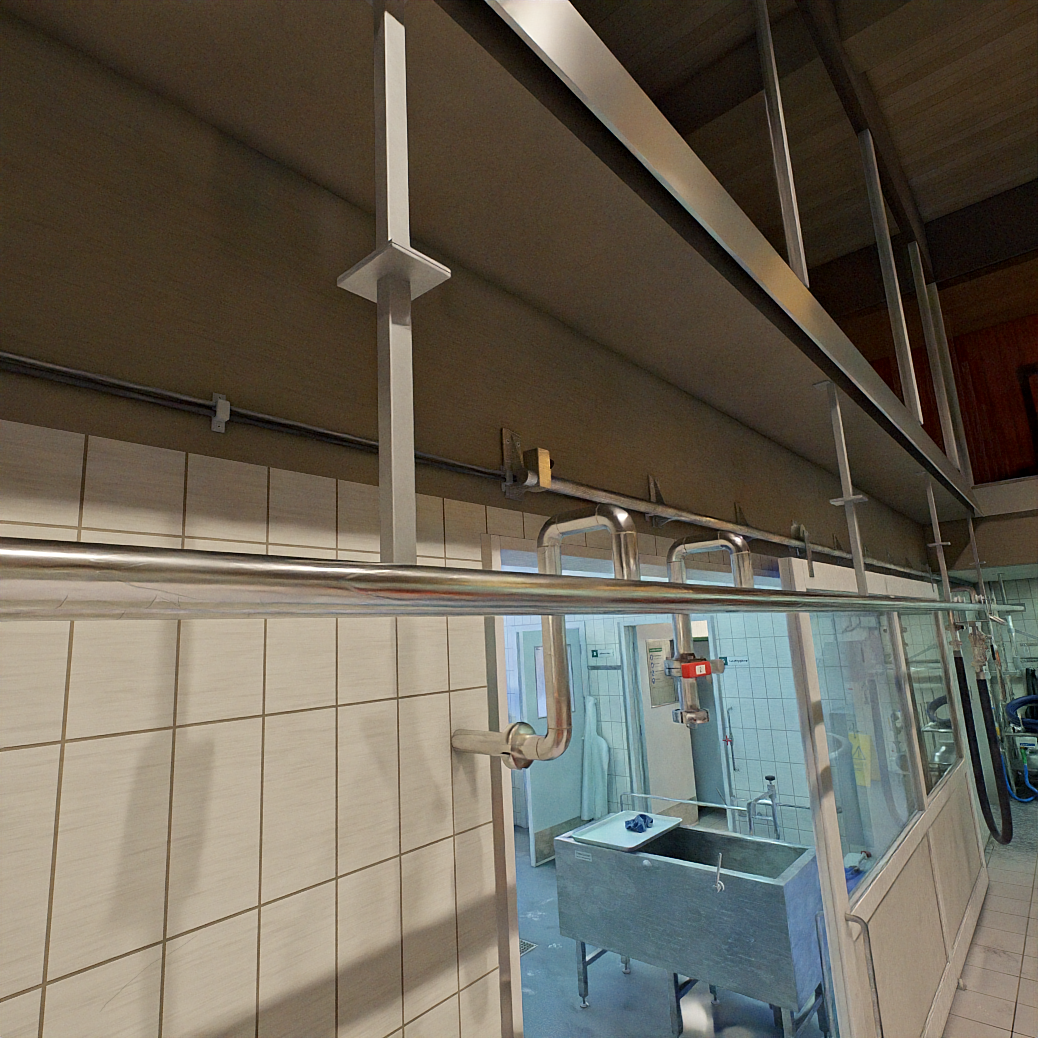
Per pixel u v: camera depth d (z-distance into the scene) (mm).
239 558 440
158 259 893
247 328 980
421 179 1130
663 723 6344
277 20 832
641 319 1677
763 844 3336
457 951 1089
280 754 911
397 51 745
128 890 747
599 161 1110
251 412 946
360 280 691
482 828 1177
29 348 760
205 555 423
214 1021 792
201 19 825
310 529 1006
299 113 977
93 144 852
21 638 709
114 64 881
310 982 890
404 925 1019
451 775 1142
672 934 3056
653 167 1125
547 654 1027
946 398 4914
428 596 560
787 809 5024
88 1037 697
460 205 1202
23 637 711
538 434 1509
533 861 5545
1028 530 5137
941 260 5749
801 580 2513
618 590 793
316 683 971
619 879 3273
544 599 684
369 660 1050
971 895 4152
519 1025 1167
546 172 1129
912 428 3175
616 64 1204
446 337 1320
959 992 3359
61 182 815
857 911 2379
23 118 794
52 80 827
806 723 2362
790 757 5050
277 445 986
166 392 857
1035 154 5065
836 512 3478
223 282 962
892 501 4453
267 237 1033
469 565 1263
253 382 973
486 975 1128
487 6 911
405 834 1048
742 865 3396
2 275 751
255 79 915
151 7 806
